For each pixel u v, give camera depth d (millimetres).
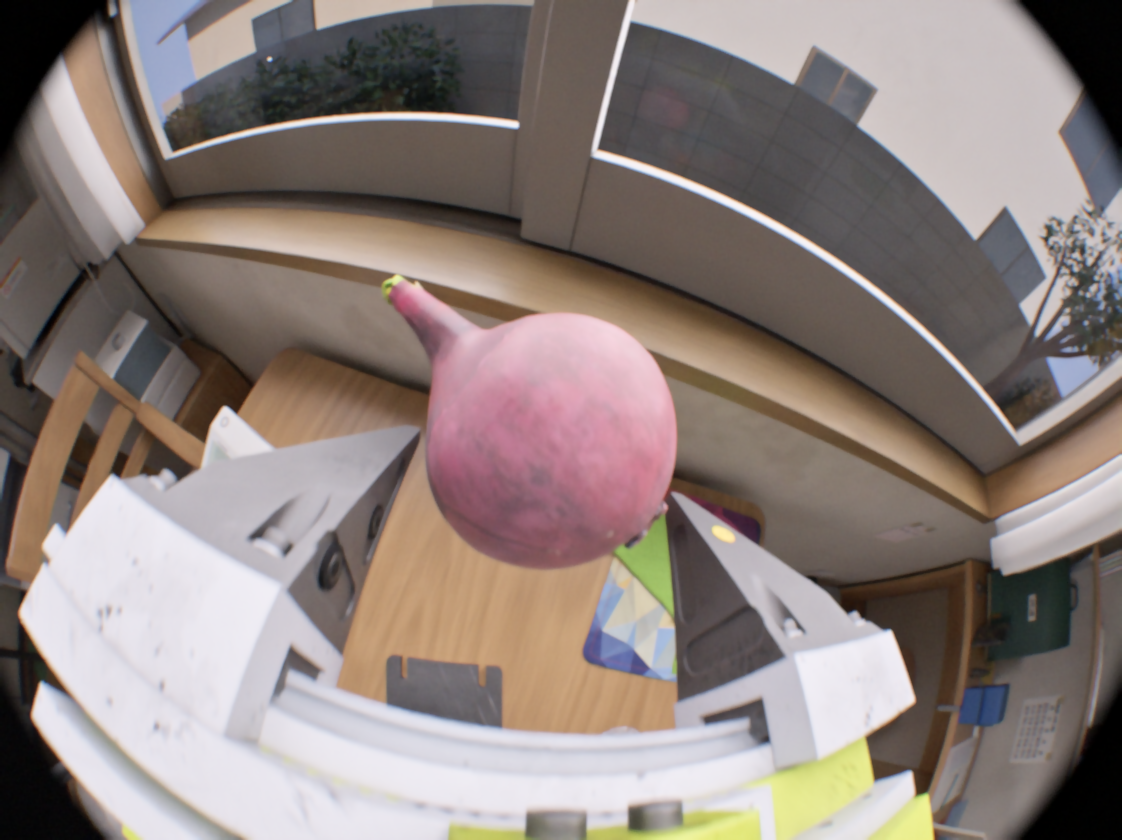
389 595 329
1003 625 272
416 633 316
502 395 68
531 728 286
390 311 340
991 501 287
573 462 65
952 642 508
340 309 360
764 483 436
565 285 291
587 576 375
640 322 285
